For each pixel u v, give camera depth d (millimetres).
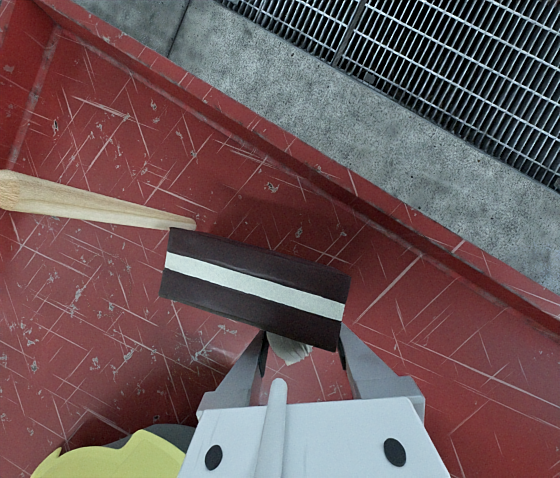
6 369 207
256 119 141
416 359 159
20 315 203
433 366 158
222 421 79
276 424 62
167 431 169
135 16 964
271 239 170
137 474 130
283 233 169
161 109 179
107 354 193
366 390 89
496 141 799
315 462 62
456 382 156
